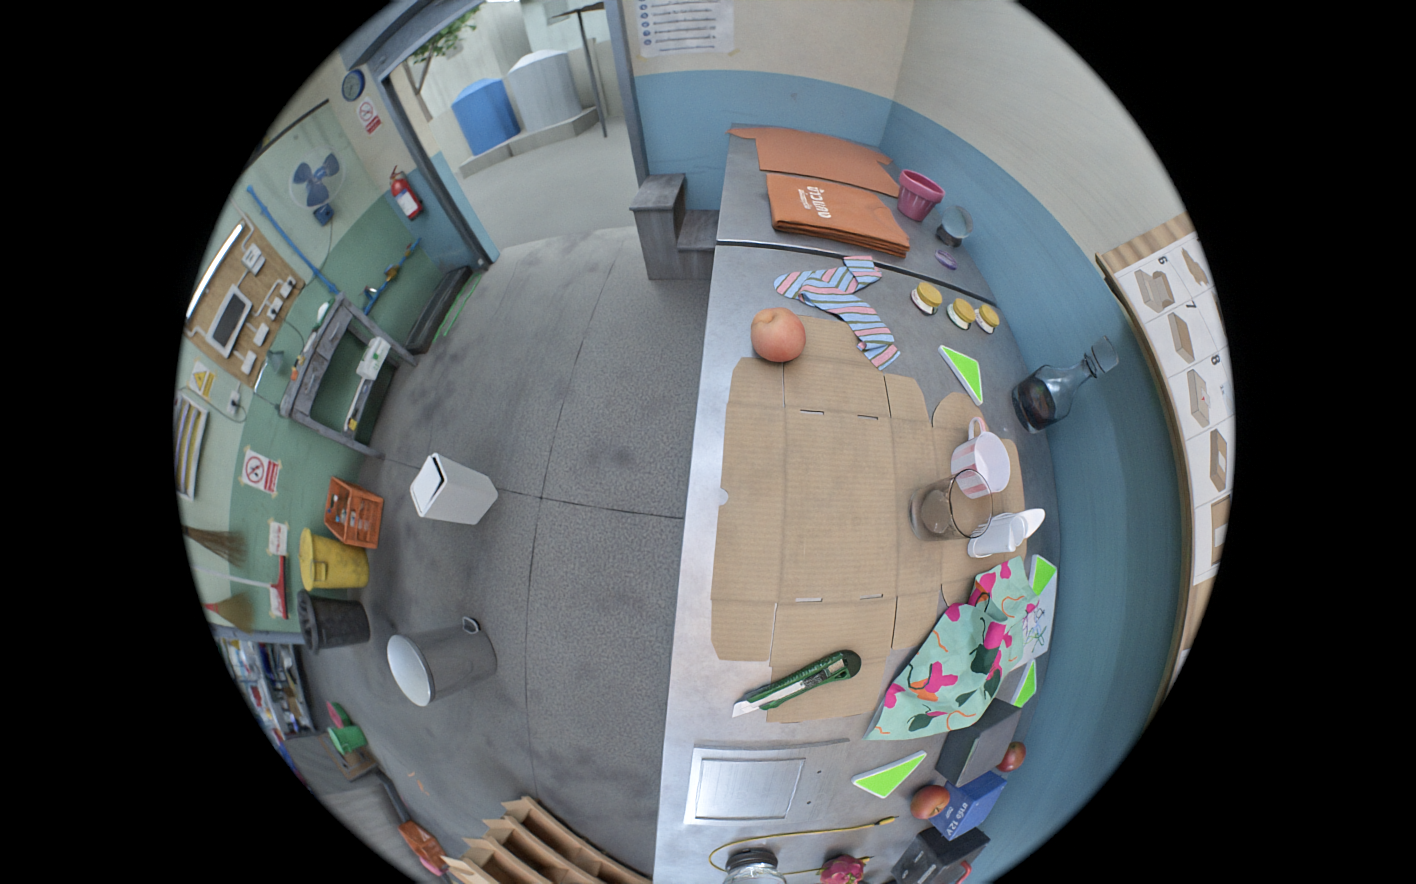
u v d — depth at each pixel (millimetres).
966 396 397
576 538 1111
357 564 911
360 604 886
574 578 1053
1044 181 198
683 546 345
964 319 433
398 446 1297
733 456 379
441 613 961
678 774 227
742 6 332
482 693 823
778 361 401
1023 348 437
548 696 855
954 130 403
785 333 359
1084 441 262
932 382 411
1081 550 228
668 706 271
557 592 1032
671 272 1525
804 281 475
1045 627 230
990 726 145
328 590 737
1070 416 302
